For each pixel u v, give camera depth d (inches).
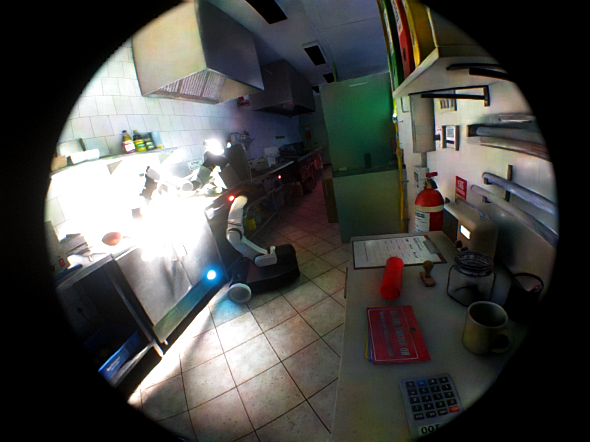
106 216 69.18
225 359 55.29
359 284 28.31
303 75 219.71
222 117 141.82
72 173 58.17
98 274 52.04
